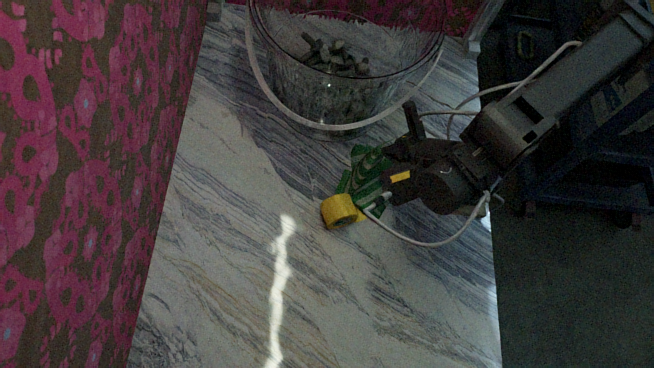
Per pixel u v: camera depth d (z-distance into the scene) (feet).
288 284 2.629
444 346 2.597
